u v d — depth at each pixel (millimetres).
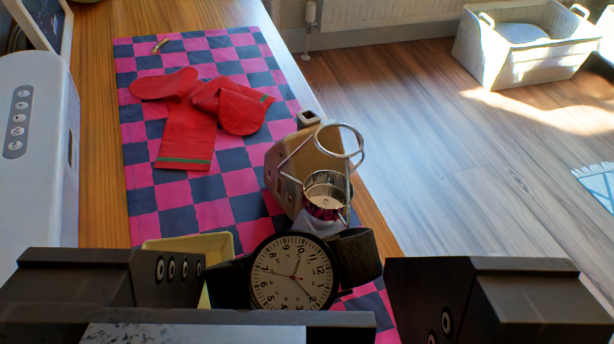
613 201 1573
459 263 109
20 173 397
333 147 440
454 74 2074
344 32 2088
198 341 77
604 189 1612
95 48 663
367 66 2054
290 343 77
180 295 146
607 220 1515
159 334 78
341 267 175
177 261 140
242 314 83
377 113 1813
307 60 2042
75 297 90
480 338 97
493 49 1905
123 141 531
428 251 1357
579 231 1469
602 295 1304
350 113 1797
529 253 1386
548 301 94
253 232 456
